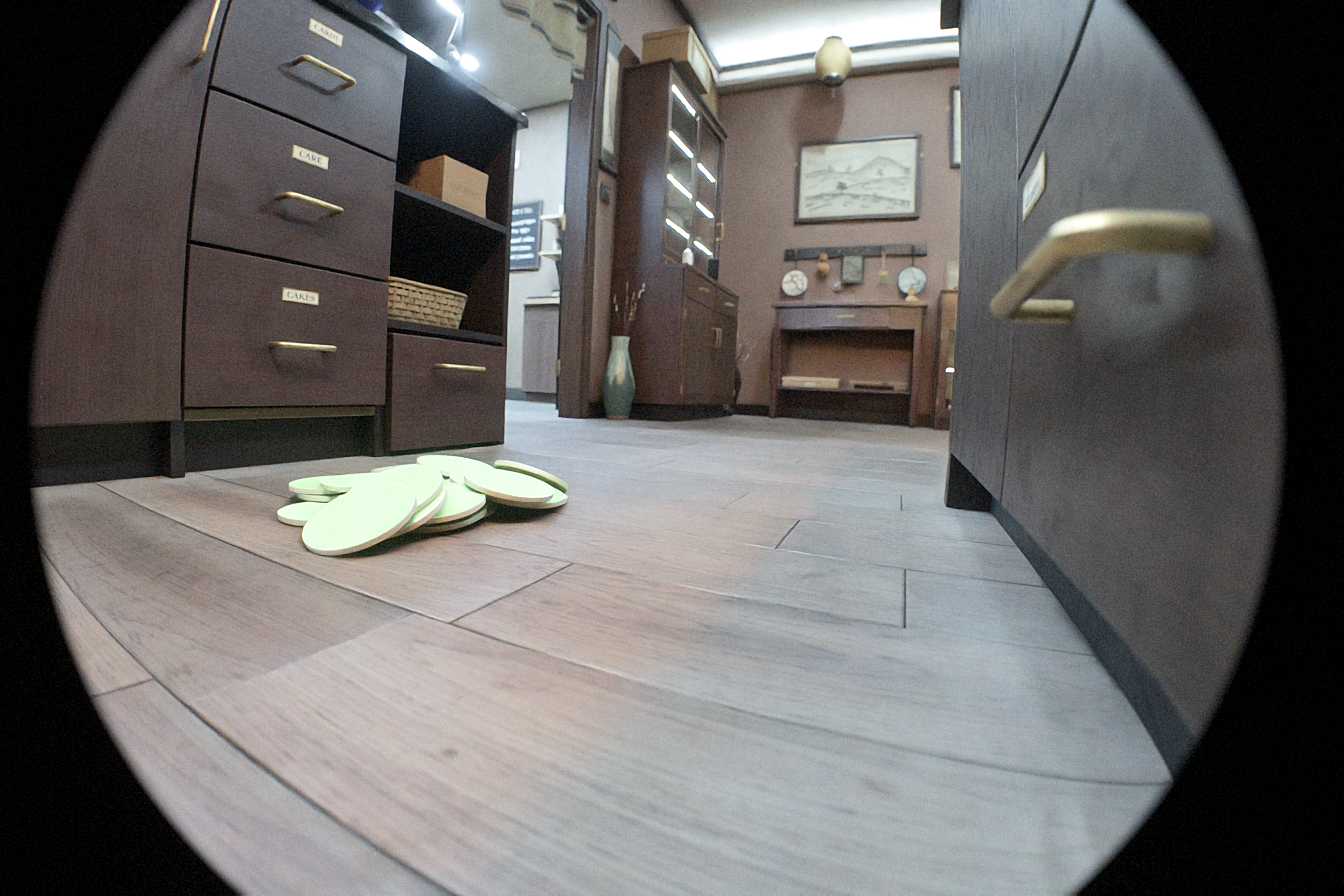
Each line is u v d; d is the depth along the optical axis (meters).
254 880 0.139
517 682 0.286
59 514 0.480
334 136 0.907
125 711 0.207
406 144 1.457
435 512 0.532
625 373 2.697
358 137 0.943
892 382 3.609
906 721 0.260
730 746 0.240
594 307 2.738
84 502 0.544
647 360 2.804
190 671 0.256
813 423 3.384
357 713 0.243
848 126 3.779
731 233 4.175
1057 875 0.153
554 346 4.392
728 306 3.359
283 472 0.843
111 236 0.604
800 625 0.377
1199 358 0.124
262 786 0.185
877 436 2.435
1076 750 0.227
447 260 1.459
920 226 3.618
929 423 3.639
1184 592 0.122
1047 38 0.269
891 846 0.179
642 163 2.784
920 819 0.192
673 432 2.097
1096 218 0.130
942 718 0.262
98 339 0.606
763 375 4.113
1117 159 0.182
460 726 0.243
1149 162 0.152
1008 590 0.456
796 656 0.331
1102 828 0.172
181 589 0.358
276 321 0.843
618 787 0.210
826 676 0.307
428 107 1.246
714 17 3.514
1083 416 0.222
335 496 0.629
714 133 3.408
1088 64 0.204
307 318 0.893
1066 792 0.199
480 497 0.597
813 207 3.903
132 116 0.594
